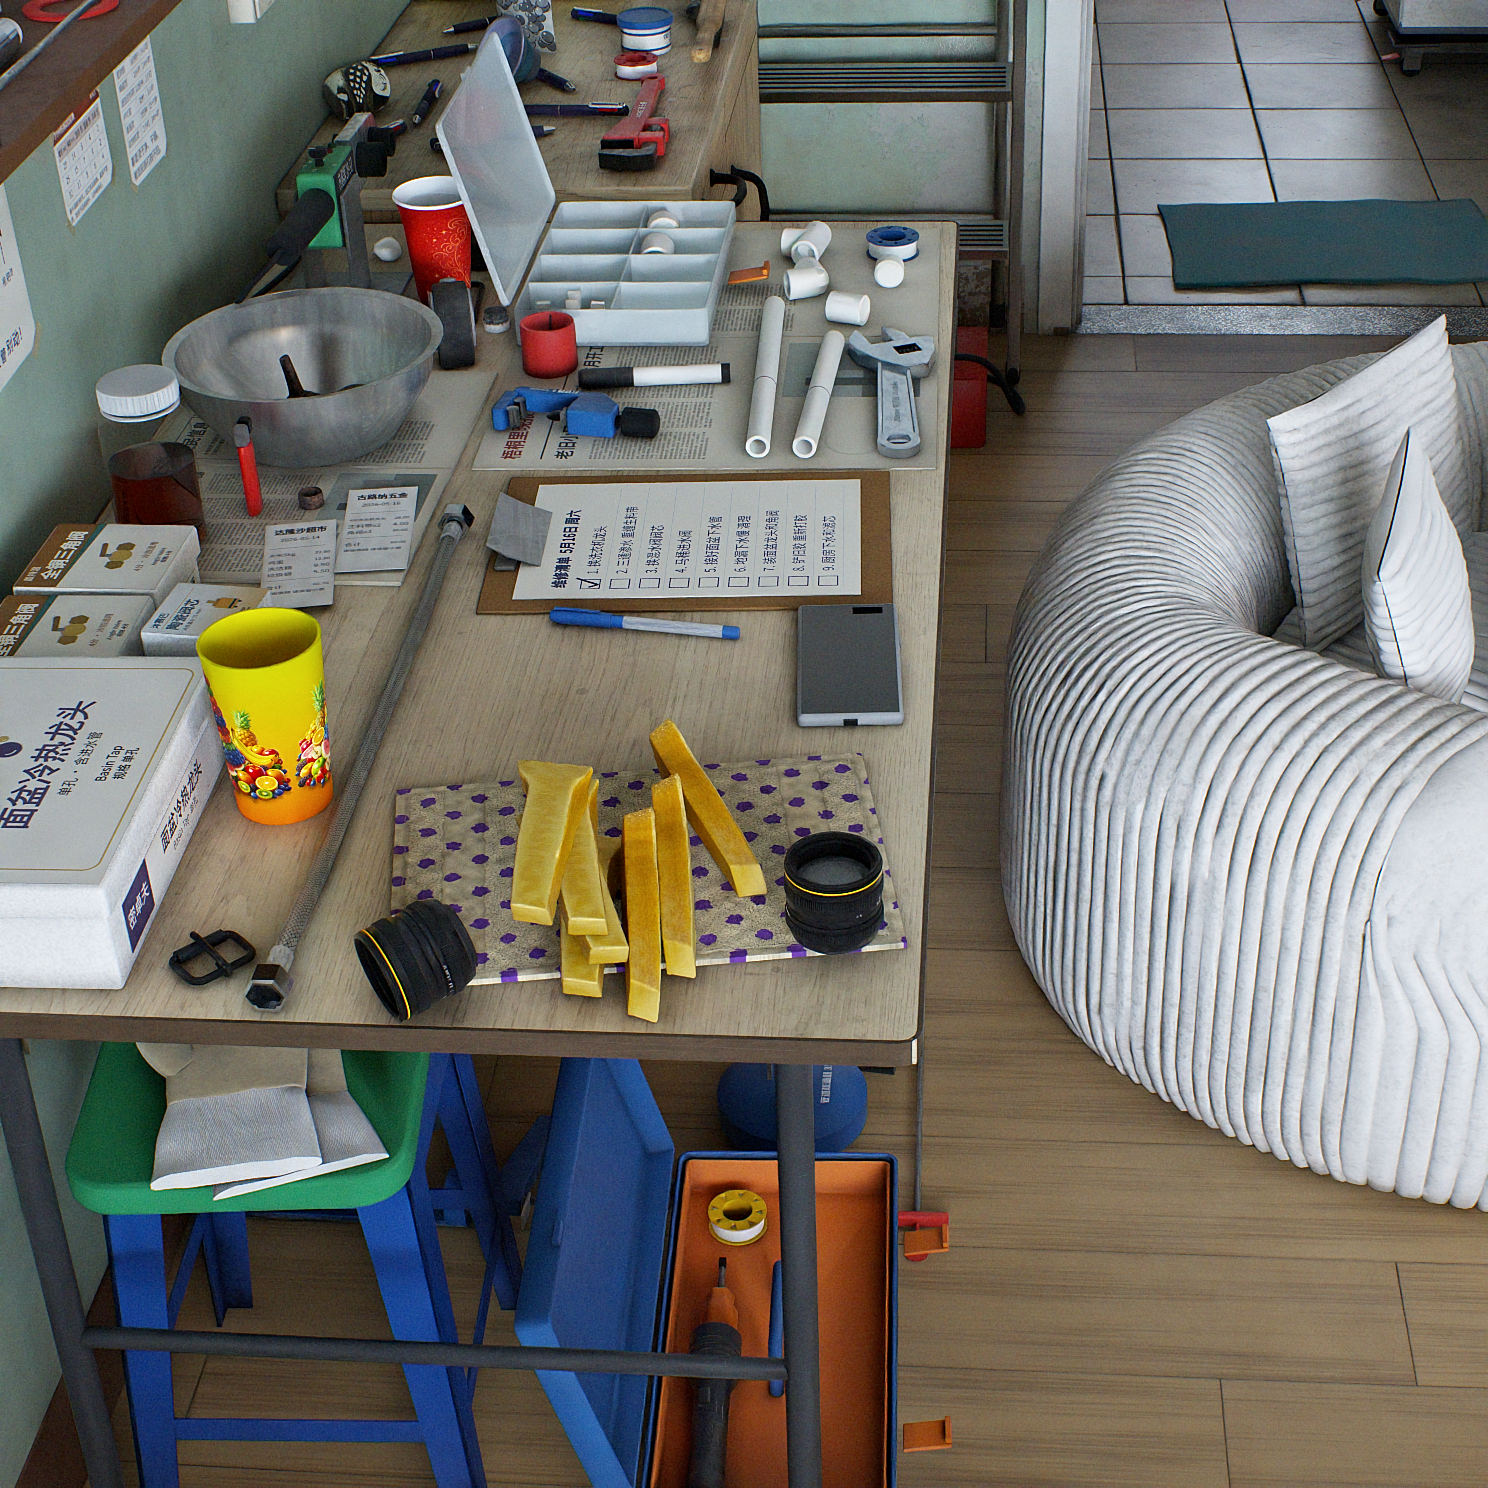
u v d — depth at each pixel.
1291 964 2.192
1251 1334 2.179
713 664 1.763
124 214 2.132
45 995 1.469
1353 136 4.794
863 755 1.656
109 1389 2.141
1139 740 2.244
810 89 3.670
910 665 1.752
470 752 1.678
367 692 1.750
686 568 1.877
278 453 2.026
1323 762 2.137
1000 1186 2.352
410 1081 1.784
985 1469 2.064
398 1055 1.809
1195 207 4.466
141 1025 1.449
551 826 1.450
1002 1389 2.137
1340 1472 2.044
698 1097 2.478
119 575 1.788
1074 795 2.325
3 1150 1.904
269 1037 1.444
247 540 1.946
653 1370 1.695
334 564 1.906
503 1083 2.508
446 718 1.716
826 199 3.950
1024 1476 2.056
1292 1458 2.059
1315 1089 2.247
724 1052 1.417
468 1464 1.944
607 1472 1.868
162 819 1.544
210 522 1.975
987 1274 2.255
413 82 2.863
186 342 2.087
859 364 2.184
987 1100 2.457
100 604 1.753
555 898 1.415
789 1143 1.575
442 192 2.332
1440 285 4.152
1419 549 2.245
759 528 1.927
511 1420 2.130
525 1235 2.321
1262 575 2.583
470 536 1.944
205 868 1.574
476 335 2.280
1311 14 5.481
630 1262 2.093
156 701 1.599
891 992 1.441
